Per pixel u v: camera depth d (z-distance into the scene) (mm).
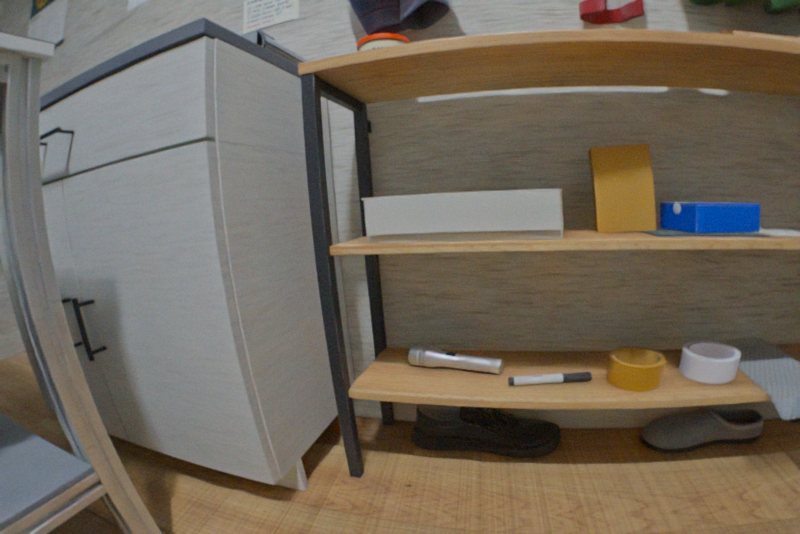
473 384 625
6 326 1260
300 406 638
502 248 514
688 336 678
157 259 496
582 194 680
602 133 644
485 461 690
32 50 282
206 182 447
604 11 578
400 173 760
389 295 823
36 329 330
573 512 519
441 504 578
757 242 417
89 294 563
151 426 597
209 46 416
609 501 528
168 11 810
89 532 451
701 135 592
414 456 725
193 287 488
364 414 894
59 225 553
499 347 787
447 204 528
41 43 289
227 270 482
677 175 623
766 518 390
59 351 361
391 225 555
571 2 593
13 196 303
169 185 464
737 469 521
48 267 347
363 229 760
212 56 424
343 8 705
